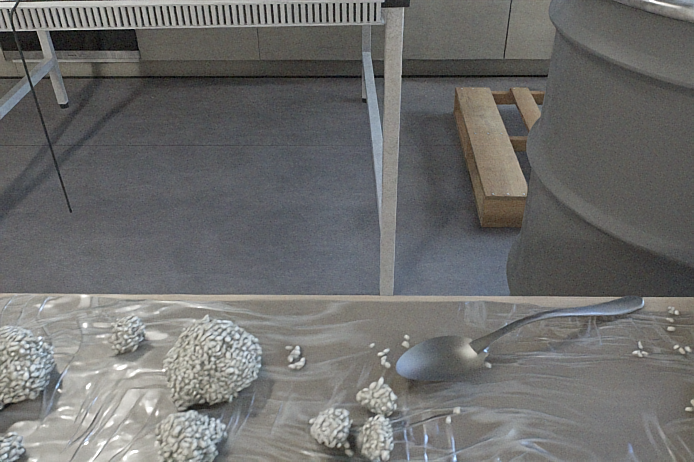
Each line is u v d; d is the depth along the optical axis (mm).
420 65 2813
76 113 2571
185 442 346
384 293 1593
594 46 834
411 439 372
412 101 2629
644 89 796
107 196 2043
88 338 443
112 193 2058
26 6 1137
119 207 1988
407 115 2518
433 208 1962
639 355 421
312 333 445
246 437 374
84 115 2555
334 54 2726
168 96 2702
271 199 2016
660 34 756
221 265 1740
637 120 819
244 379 396
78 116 2547
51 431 379
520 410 388
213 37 2696
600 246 939
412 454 363
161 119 2515
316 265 1735
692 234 830
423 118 2494
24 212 1971
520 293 1180
